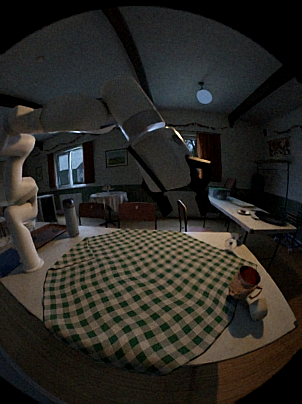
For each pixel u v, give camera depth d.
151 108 0.160
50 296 0.328
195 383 0.236
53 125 0.158
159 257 0.575
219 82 1.083
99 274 0.471
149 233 0.830
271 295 0.221
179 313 0.287
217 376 0.228
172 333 0.228
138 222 3.187
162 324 0.260
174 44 0.506
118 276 0.463
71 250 0.620
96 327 0.249
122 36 0.362
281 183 1.712
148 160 0.208
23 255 0.408
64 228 0.947
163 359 0.156
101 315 0.291
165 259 0.556
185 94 1.774
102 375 0.354
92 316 0.284
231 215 1.129
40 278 0.404
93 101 0.150
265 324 0.141
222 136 2.511
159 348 0.189
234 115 1.906
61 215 4.117
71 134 3.408
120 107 0.159
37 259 0.473
